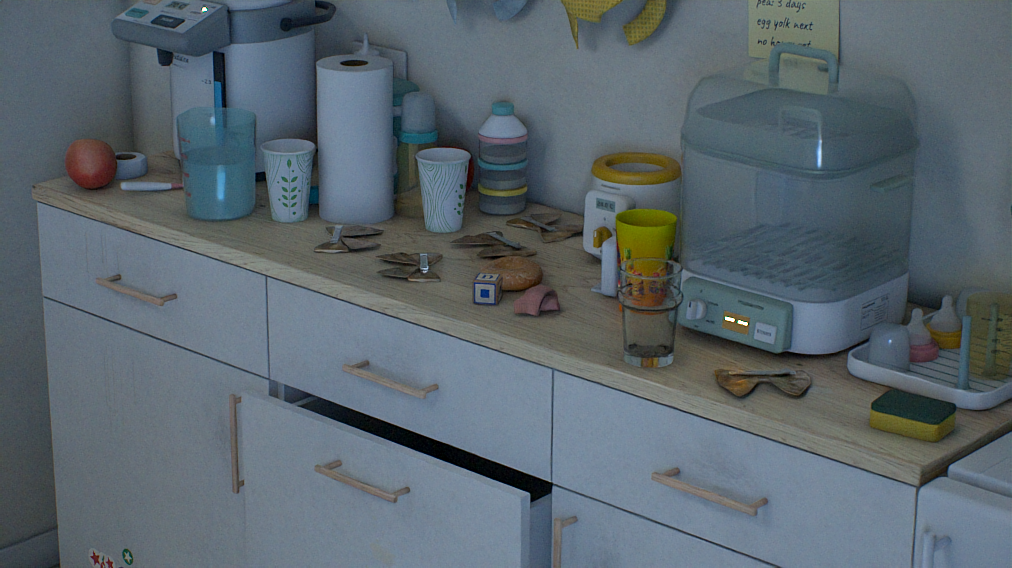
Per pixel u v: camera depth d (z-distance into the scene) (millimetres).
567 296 2970
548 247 3171
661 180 3044
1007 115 2805
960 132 2858
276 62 3424
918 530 2414
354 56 3283
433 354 2931
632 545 2767
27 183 3882
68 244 3433
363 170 3242
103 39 3936
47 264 3485
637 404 2705
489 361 2862
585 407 2766
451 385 2922
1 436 3964
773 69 2798
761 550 2626
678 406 2655
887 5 2887
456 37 3426
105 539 3557
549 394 2803
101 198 3388
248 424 3144
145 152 4024
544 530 2888
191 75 3442
